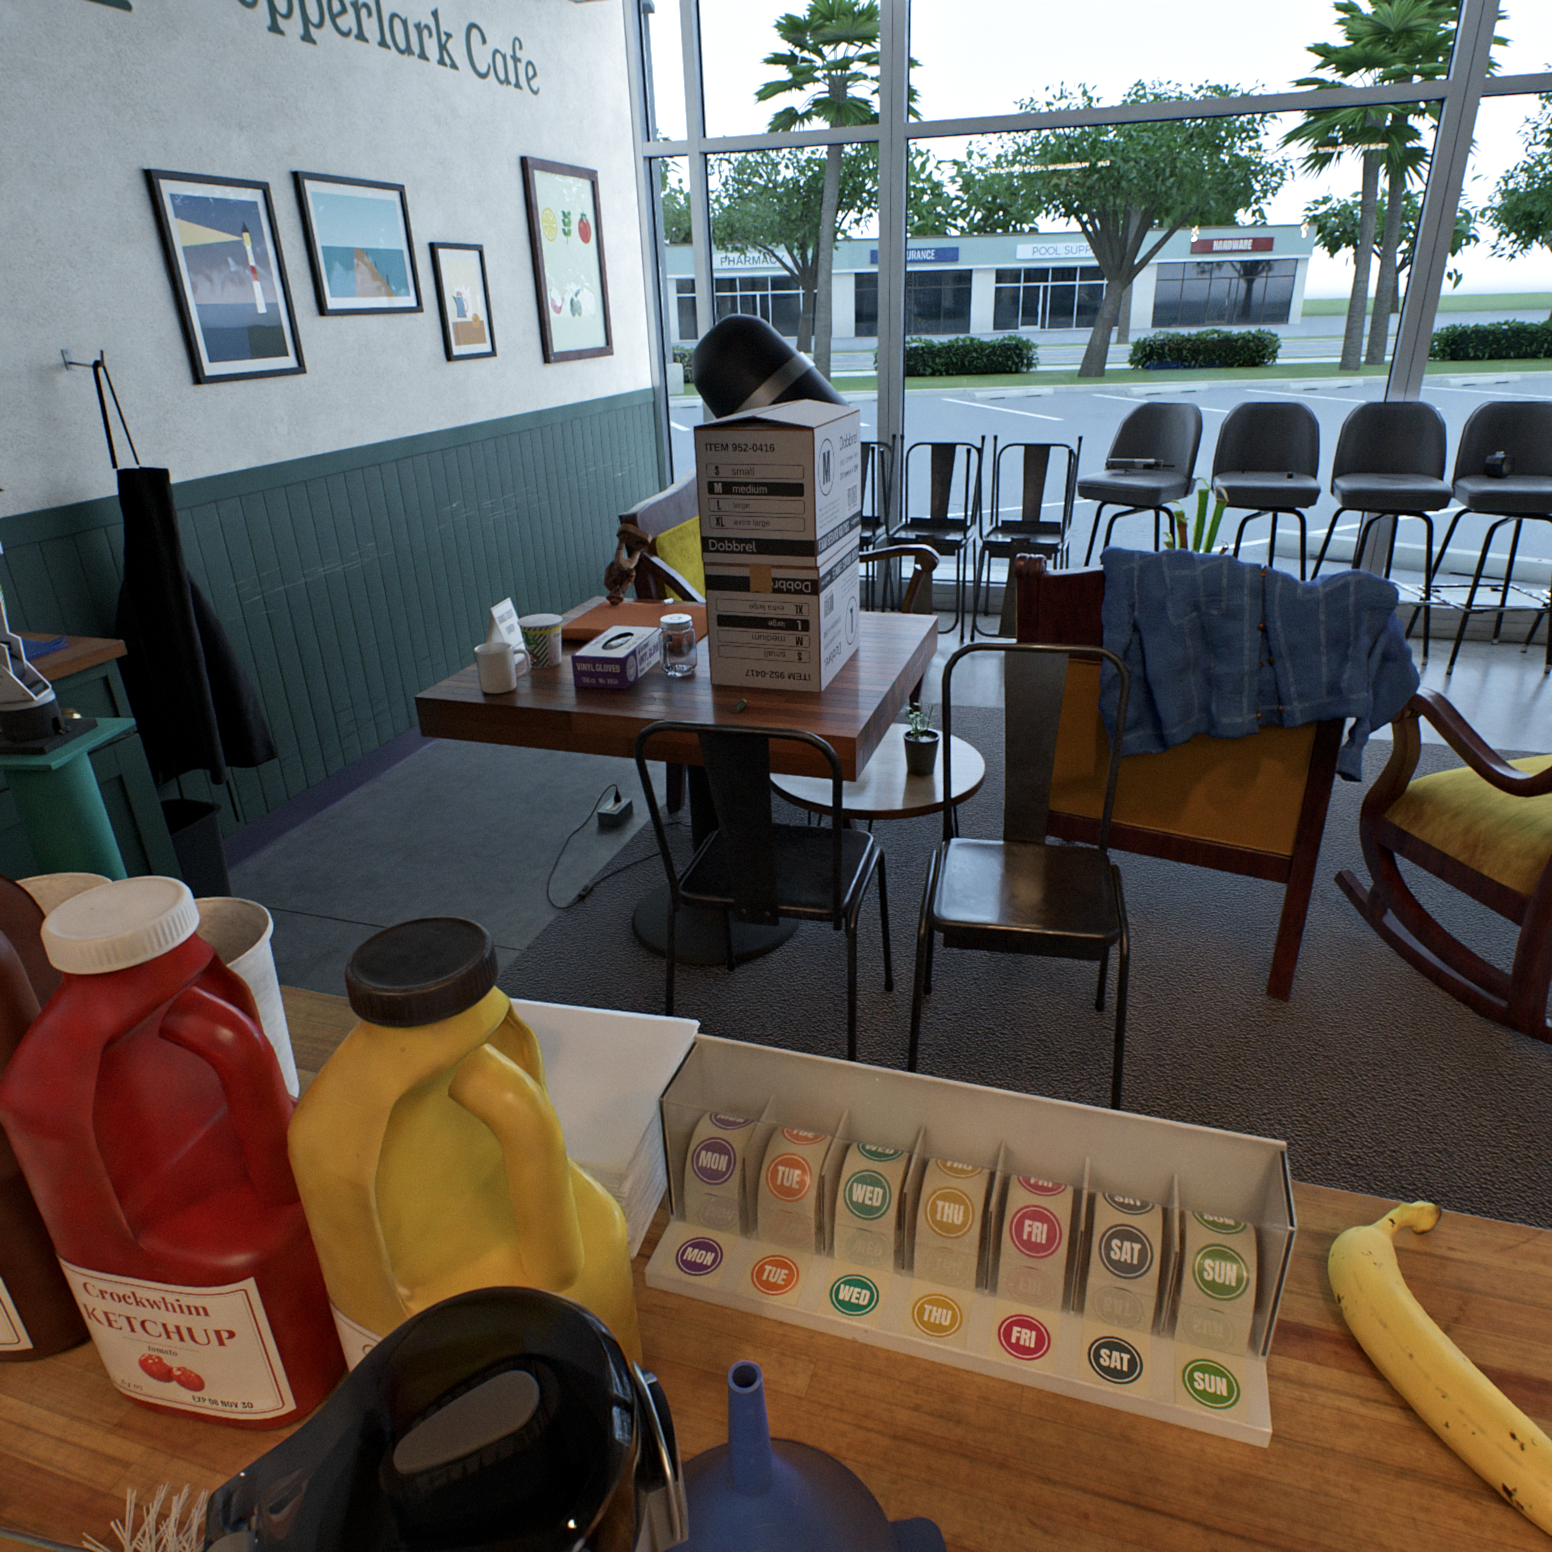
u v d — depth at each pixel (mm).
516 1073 401
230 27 2922
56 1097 419
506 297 4283
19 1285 502
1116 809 2587
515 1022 452
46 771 1940
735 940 2720
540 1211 407
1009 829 2269
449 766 3903
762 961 2678
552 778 3778
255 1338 460
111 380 2694
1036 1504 449
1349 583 2039
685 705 2231
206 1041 435
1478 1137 2062
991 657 4880
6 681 1890
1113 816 2603
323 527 3447
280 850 3332
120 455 2738
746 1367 376
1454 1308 529
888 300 5090
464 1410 225
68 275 2560
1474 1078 2214
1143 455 4890
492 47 4033
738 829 1959
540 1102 400
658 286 5462
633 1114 576
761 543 2185
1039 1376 493
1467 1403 453
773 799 3540
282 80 3109
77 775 1984
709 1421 487
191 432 2935
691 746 2165
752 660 2299
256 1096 447
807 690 2289
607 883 3060
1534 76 4068
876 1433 479
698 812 2692
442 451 3992
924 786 2664
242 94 2981
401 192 3615
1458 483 4435
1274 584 2098
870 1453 471
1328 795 2301
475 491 4216
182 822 2948
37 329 2502
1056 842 3208
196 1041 436
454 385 4022
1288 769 2319
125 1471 473
